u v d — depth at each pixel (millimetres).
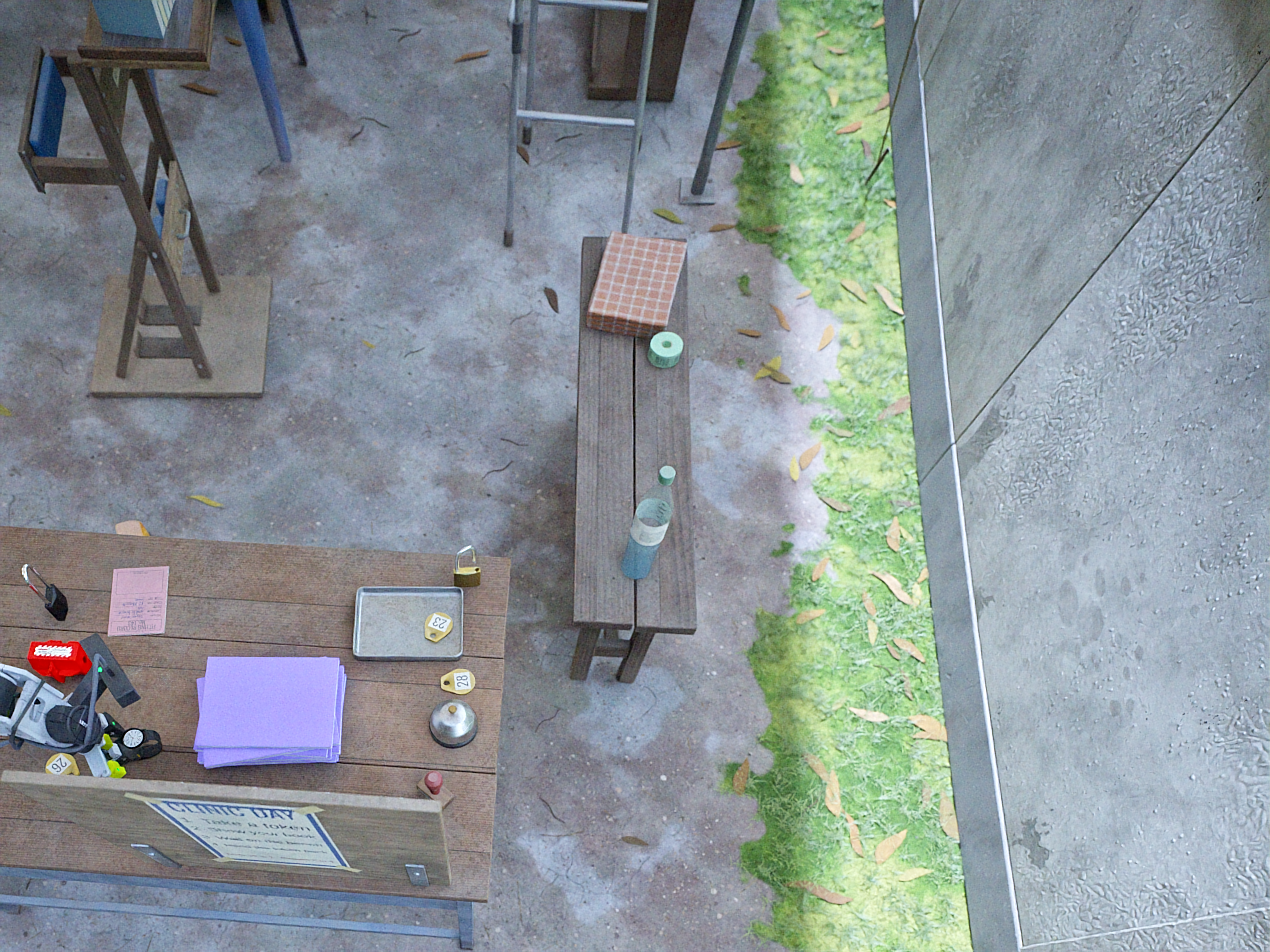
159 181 2110
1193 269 1431
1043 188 1857
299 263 2540
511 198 2418
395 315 2470
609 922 1863
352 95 2770
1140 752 1420
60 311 2480
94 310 2482
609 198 2612
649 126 2708
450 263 2536
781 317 2440
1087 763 1536
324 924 1714
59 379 2398
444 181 2646
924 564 2163
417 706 1205
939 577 2088
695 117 2717
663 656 2084
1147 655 1425
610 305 1814
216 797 780
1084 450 1627
